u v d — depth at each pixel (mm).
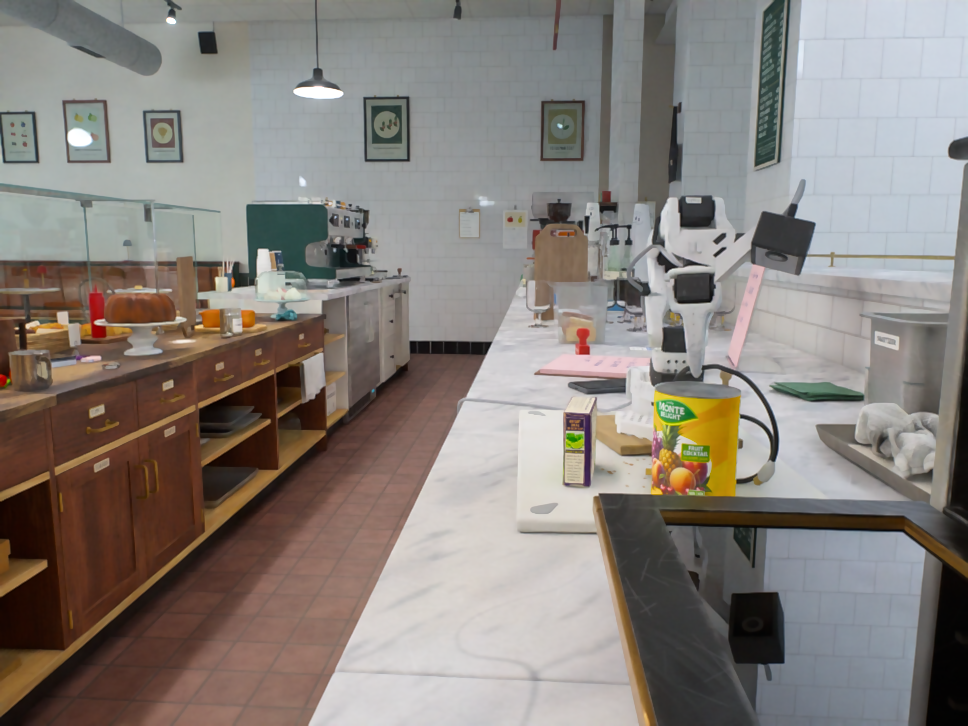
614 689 400
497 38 7731
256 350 3169
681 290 684
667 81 7676
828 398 1173
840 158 3038
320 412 4225
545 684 405
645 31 7617
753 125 3600
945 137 2998
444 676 415
